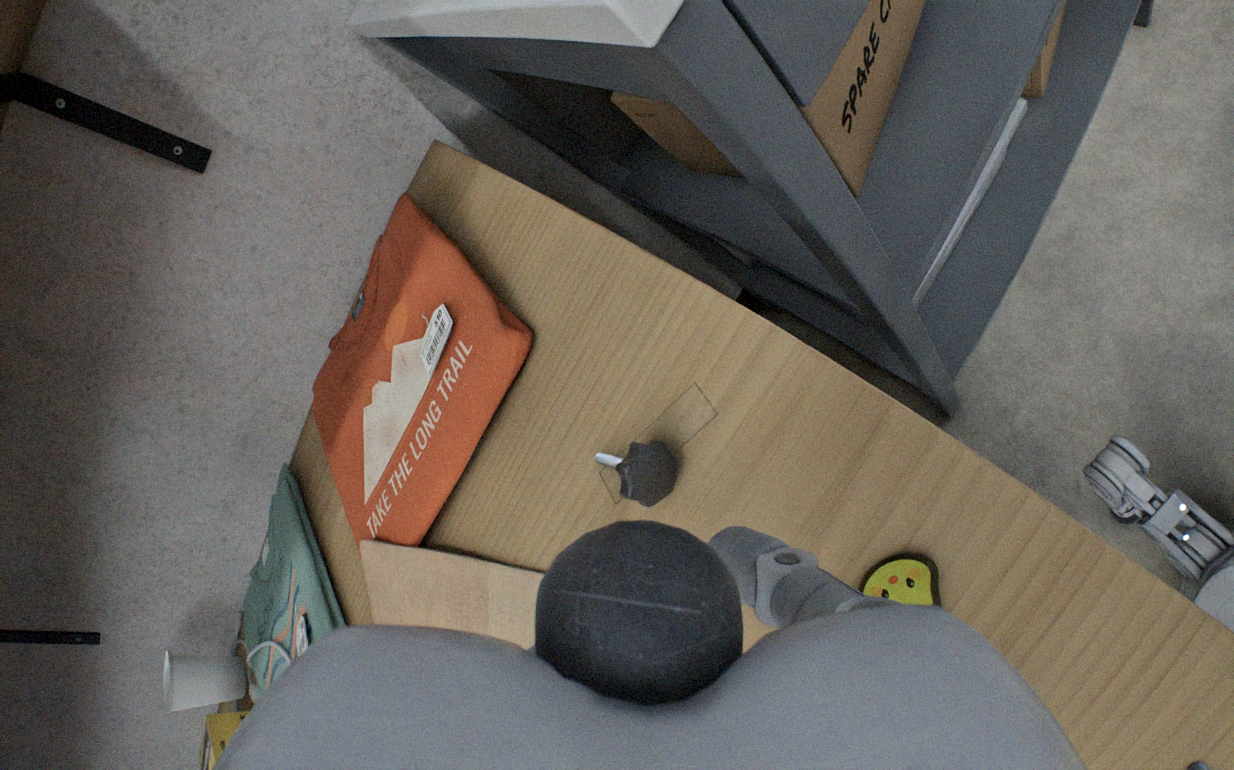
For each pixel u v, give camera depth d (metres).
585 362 0.308
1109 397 0.658
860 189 0.468
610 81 0.313
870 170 0.469
